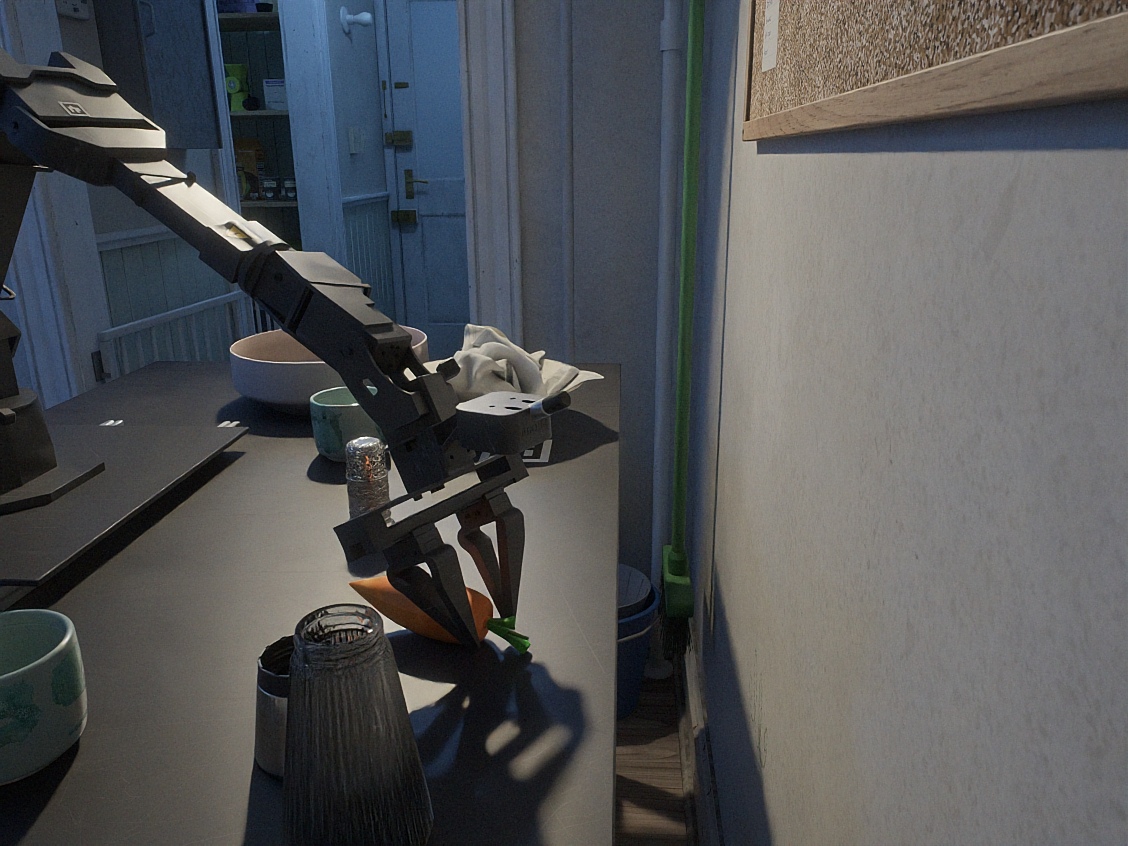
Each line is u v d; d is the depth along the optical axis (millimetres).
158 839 427
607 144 1690
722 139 1379
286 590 673
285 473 924
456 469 555
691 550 1920
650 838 1468
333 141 3655
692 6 1208
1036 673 309
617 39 1632
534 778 466
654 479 1805
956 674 383
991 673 347
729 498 1229
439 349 4770
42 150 593
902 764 455
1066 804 287
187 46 2280
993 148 351
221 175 2652
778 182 856
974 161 370
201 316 2581
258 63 4151
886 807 482
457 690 544
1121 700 256
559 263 1768
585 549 737
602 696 536
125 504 778
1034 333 313
